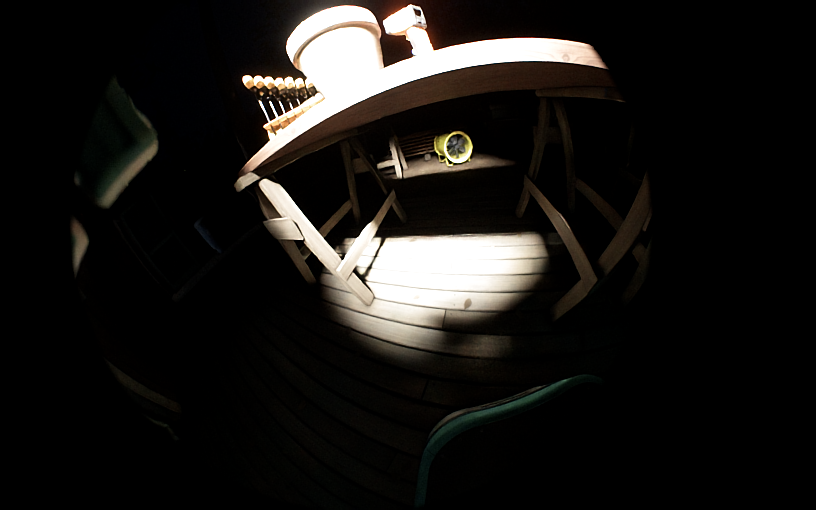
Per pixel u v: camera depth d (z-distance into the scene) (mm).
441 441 115
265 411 364
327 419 336
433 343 487
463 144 1706
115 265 493
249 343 721
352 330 689
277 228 618
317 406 396
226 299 1194
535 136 507
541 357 237
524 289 459
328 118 271
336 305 837
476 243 781
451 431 126
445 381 356
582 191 386
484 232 813
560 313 264
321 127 348
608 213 211
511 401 143
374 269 938
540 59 66
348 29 193
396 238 1095
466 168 1599
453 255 790
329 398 411
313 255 1303
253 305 1014
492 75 173
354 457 199
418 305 656
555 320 277
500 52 93
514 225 737
